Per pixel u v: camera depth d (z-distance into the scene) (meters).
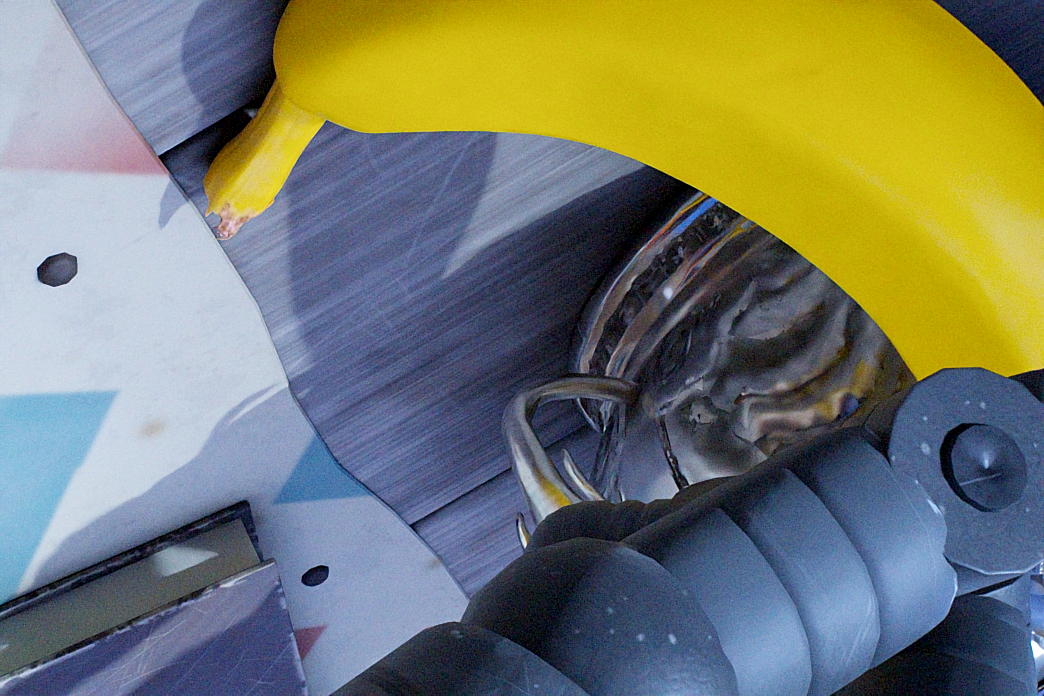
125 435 0.354
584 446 0.445
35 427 0.339
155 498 0.377
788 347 0.324
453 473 0.427
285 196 0.319
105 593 0.386
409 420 0.399
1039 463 0.114
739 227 0.364
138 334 0.330
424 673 0.100
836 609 0.107
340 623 0.462
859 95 0.241
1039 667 0.304
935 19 0.247
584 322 0.390
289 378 0.365
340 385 0.376
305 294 0.345
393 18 0.254
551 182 0.351
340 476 0.403
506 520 0.459
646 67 0.244
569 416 0.430
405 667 0.102
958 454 0.112
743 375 0.328
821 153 0.243
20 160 0.282
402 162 0.326
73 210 0.296
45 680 0.380
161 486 0.374
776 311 0.330
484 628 0.106
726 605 0.105
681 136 0.253
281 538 0.413
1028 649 0.124
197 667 0.405
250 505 0.396
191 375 0.347
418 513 0.436
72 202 0.295
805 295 0.327
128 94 0.282
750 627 0.105
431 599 0.474
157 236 0.311
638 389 0.361
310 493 0.403
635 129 0.255
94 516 0.372
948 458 0.112
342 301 0.352
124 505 0.374
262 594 0.391
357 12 0.258
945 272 0.251
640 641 0.102
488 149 0.334
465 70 0.255
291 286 0.341
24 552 0.371
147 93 0.284
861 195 0.246
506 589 0.106
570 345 0.399
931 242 0.248
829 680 0.109
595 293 0.386
